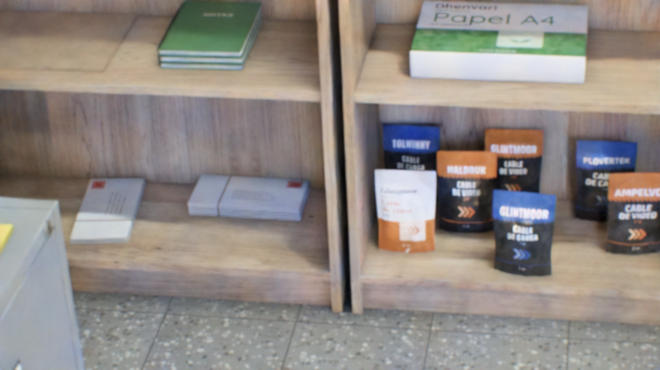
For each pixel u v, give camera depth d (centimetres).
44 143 317.2
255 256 292.4
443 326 285.8
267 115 305.3
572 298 283.3
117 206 307.5
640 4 280.8
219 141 310.2
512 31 273.3
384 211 288.0
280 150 309.0
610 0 281.3
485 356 277.6
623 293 278.6
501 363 275.7
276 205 302.6
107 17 297.0
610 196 282.1
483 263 287.2
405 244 290.4
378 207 288.3
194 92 272.0
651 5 280.6
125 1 297.3
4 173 322.7
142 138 312.8
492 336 282.6
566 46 267.4
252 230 300.3
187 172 315.3
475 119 298.4
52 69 279.4
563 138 297.5
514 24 275.7
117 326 290.2
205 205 304.3
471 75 268.9
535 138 295.4
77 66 279.5
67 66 279.7
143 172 317.0
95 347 284.9
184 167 314.7
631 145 289.5
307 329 286.8
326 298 292.2
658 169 297.6
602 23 283.9
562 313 285.4
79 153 317.1
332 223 280.8
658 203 281.9
